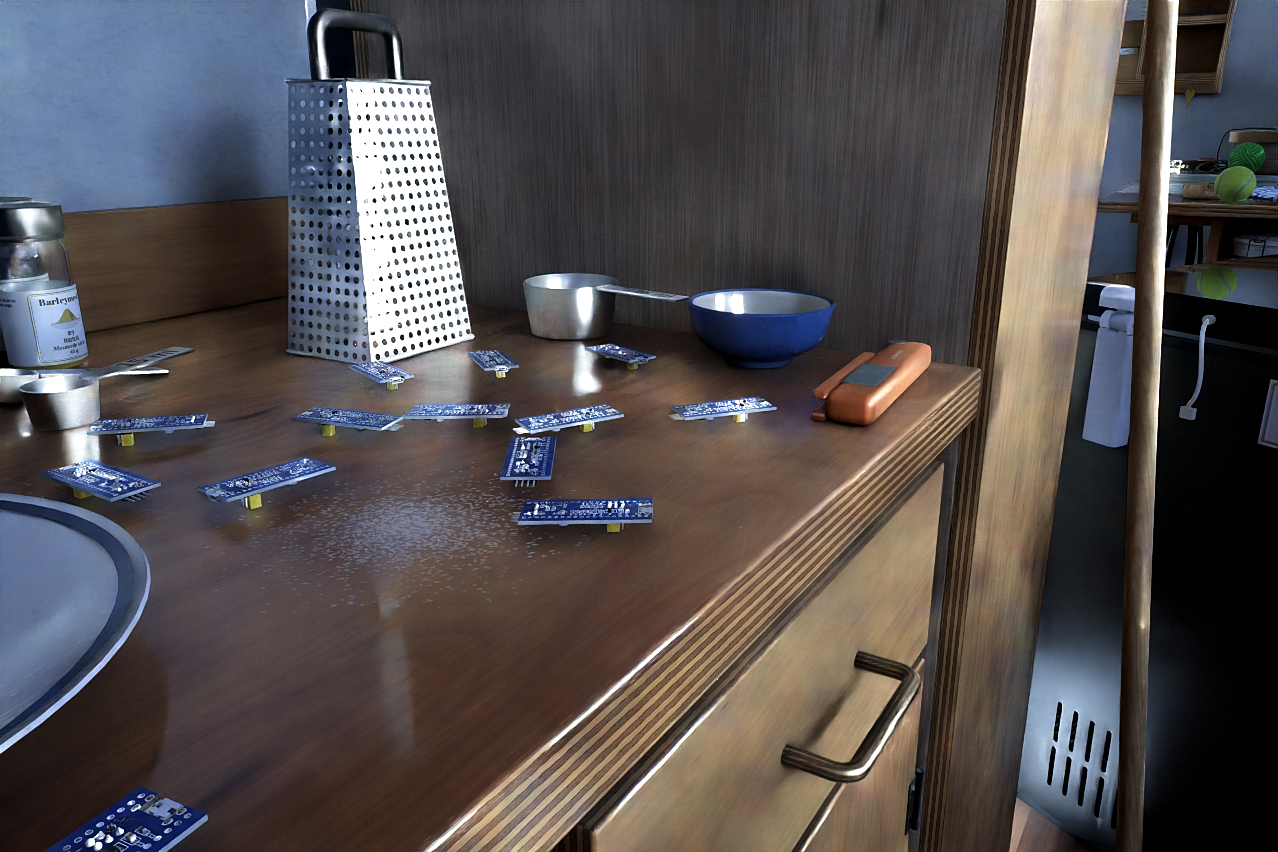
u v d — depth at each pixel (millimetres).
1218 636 1266
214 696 284
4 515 364
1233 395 1202
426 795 242
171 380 623
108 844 213
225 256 849
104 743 264
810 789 511
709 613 338
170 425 500
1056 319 869
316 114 634
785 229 725
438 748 260
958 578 726
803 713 481
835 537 444
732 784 414
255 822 234
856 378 554
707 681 346
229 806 239
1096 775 1467
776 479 452
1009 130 628
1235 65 2972
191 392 596
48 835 230
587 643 312
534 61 802
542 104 808
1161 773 1371
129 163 784
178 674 296
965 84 634
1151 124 883
